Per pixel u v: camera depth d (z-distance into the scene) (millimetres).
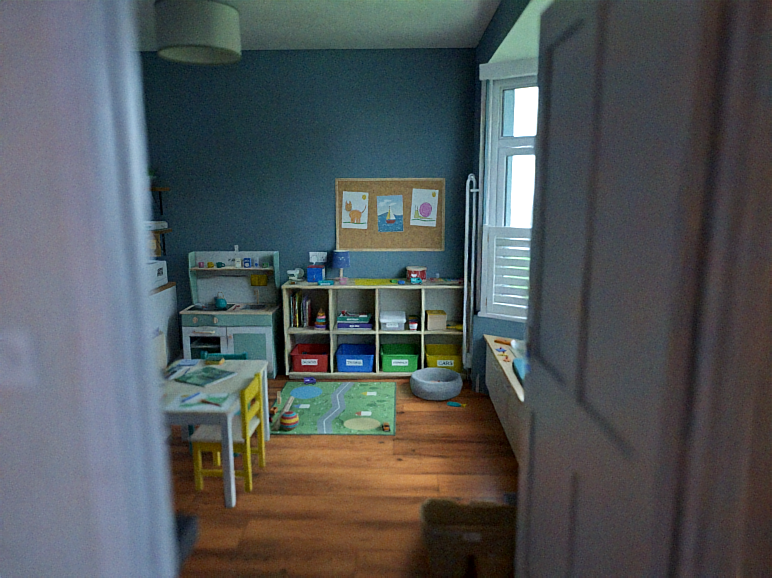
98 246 770
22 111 755
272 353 4419
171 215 4617
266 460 3128
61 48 726
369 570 2224
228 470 2630
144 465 885
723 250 818
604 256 1213
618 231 1140
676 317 905
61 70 731
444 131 4442
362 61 4365
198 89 4435
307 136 4477
